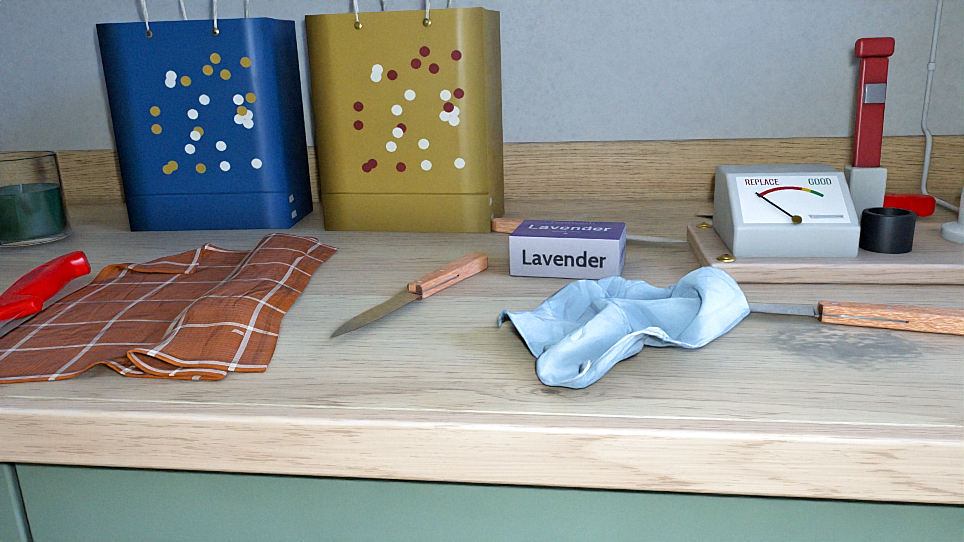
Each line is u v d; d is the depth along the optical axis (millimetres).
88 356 479
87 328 530
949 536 383
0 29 975
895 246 586
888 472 354
